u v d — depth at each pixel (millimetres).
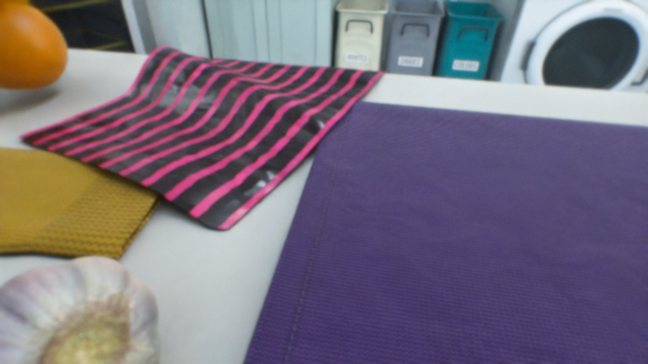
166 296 163
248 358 135
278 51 1838
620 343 144
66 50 314
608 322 151
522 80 1658
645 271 173
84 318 103
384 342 143
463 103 329
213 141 261
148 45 2031
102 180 222
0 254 180
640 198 217
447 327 148
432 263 175
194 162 230
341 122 285
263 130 266
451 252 180
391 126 283
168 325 152
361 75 362
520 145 263
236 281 170
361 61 1825
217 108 291
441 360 137
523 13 1505
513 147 261
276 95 299
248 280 171
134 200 207
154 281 169
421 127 282
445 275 169
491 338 145
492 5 1835
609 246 186
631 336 147
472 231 192
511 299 159
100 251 177
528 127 285
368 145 259
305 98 314
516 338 145
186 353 142
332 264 172
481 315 153
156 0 1544
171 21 1586
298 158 243
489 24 1648
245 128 272
